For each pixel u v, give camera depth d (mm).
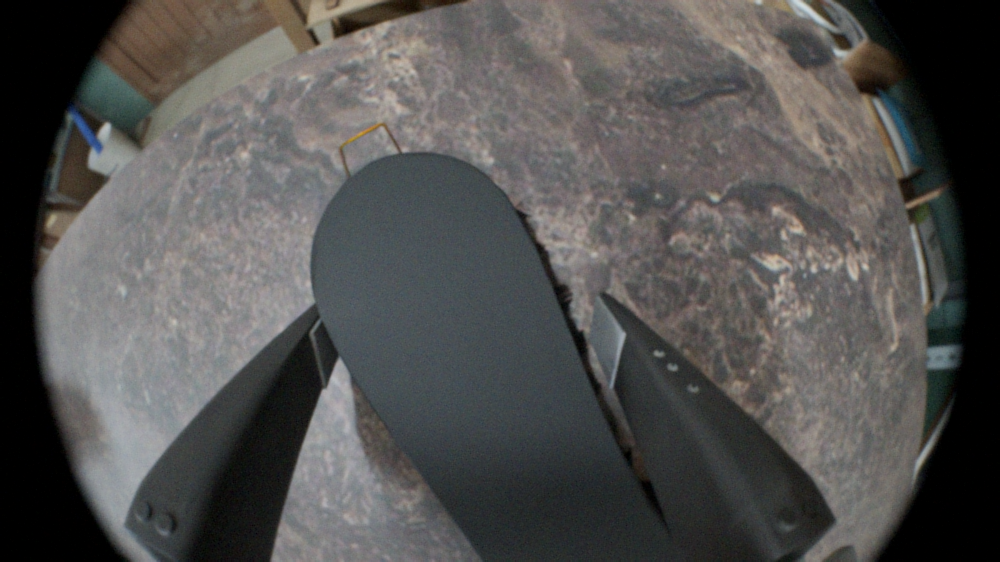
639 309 139
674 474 70
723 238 142
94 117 773
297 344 90
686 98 150
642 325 106
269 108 149
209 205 144
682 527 63
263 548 53
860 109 156
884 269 142
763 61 156
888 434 129
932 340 417
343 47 153
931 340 422
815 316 139
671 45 155
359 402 134
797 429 132
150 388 132
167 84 1033
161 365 134
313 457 131
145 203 144
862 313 139
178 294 138
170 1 637
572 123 148
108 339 135
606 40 154
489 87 150
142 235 142
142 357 134
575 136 147
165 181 146
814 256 142
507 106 148
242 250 141
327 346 108
